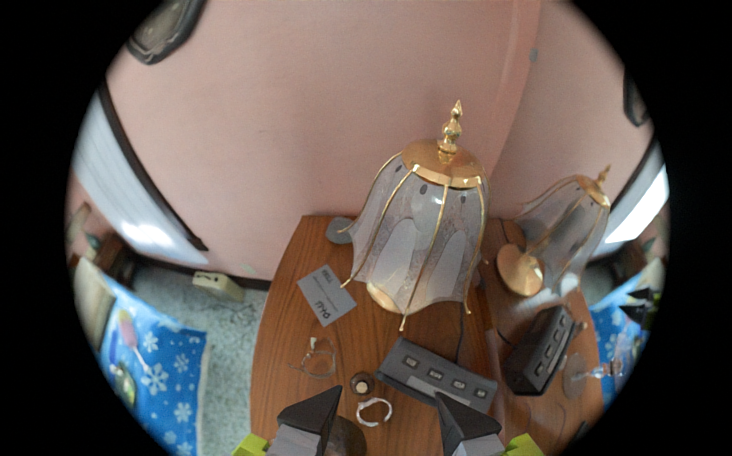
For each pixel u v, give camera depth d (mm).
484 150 375
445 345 306
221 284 877
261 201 528
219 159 400
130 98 166
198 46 167
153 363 288
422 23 193
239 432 490
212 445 346
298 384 255
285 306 360
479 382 190
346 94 308
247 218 590
